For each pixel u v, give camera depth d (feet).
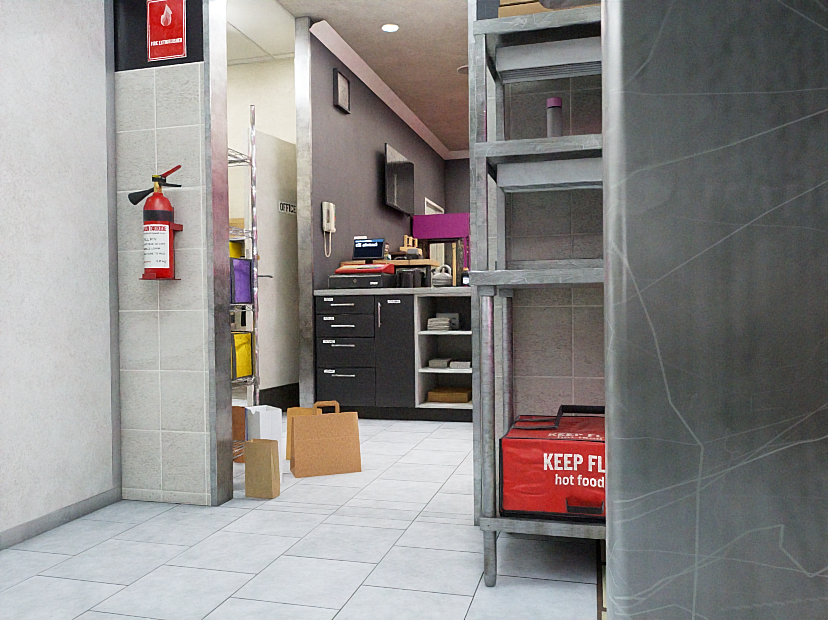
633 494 0.277
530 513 6.187
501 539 7.534
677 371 0.272
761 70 0.262
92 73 8.808
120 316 9.272
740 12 0.264
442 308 16.957
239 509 8.771
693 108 0.269
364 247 16.529
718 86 0.267
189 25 8.939
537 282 6.015
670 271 0.272
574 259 7.605
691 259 0.270
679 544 0.273
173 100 9.004
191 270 8.971
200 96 8.899
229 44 17.158
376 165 20.372
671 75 0.271
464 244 23.510
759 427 0.265
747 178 0.264
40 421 7.931
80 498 8.536
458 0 14.844
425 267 17.076
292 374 16.701
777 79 0.261
